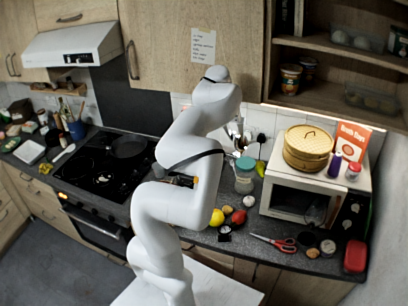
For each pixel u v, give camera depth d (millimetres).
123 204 1286
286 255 1024
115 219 1345
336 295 1071
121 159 1528
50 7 1010
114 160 1557
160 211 556
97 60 916
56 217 1897
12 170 1800
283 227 1138
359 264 875
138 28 939
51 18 1051
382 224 905
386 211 899
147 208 562
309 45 774
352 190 929
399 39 693
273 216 1165
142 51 998
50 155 1645
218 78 781
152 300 931
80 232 1759
